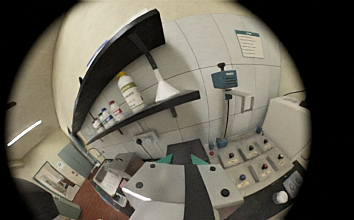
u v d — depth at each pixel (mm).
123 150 726
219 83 142
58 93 360
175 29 95
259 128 157
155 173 55
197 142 337
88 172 2105
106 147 807
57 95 385
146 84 295
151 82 286
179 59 196
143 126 460
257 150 125
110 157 1018
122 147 689
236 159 182
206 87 245
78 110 295
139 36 88
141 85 301
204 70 199
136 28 55
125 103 377
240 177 115
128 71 259
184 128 410
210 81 221
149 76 268
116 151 793
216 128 358
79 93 185
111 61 150
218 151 289
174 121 395
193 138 442
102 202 957
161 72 249
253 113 203
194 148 316
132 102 242
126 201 366
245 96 75
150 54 195
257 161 102
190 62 194
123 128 509
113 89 328
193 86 260
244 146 189
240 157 174
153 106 189
